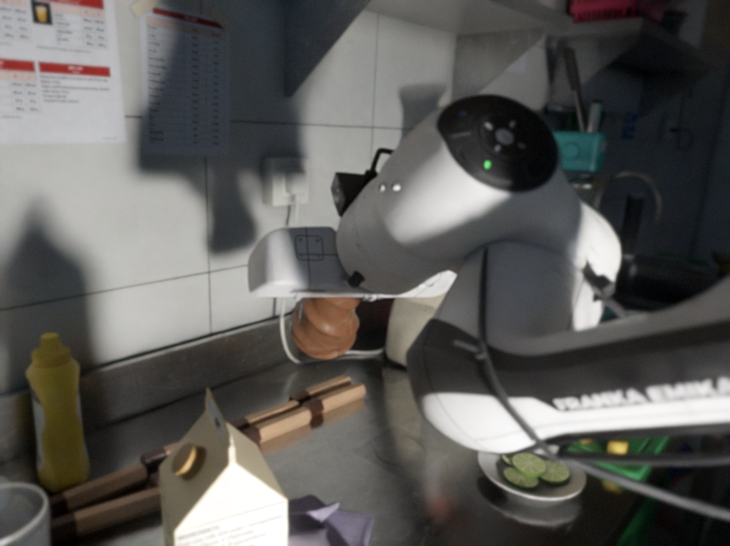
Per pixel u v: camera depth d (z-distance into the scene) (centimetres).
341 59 104.4
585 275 33.5
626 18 150.1
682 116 285.4
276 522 36.4
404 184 32.8
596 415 26.4
